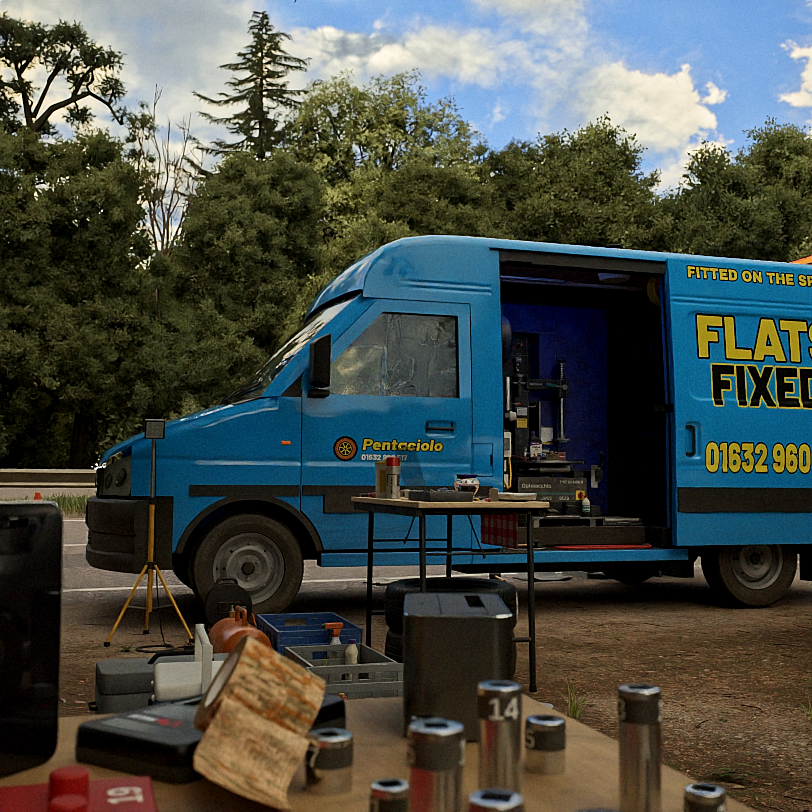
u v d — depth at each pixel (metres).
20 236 31.159
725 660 5.189
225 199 38.474
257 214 38.440
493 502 4.339
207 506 6.148
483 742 0.482
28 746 0.556
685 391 7.066
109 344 34.011
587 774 0.559
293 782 0.541
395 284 6.647
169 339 34.972
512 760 0.479
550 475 7.977
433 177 42.083
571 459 8.147
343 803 0.506
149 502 5.720
